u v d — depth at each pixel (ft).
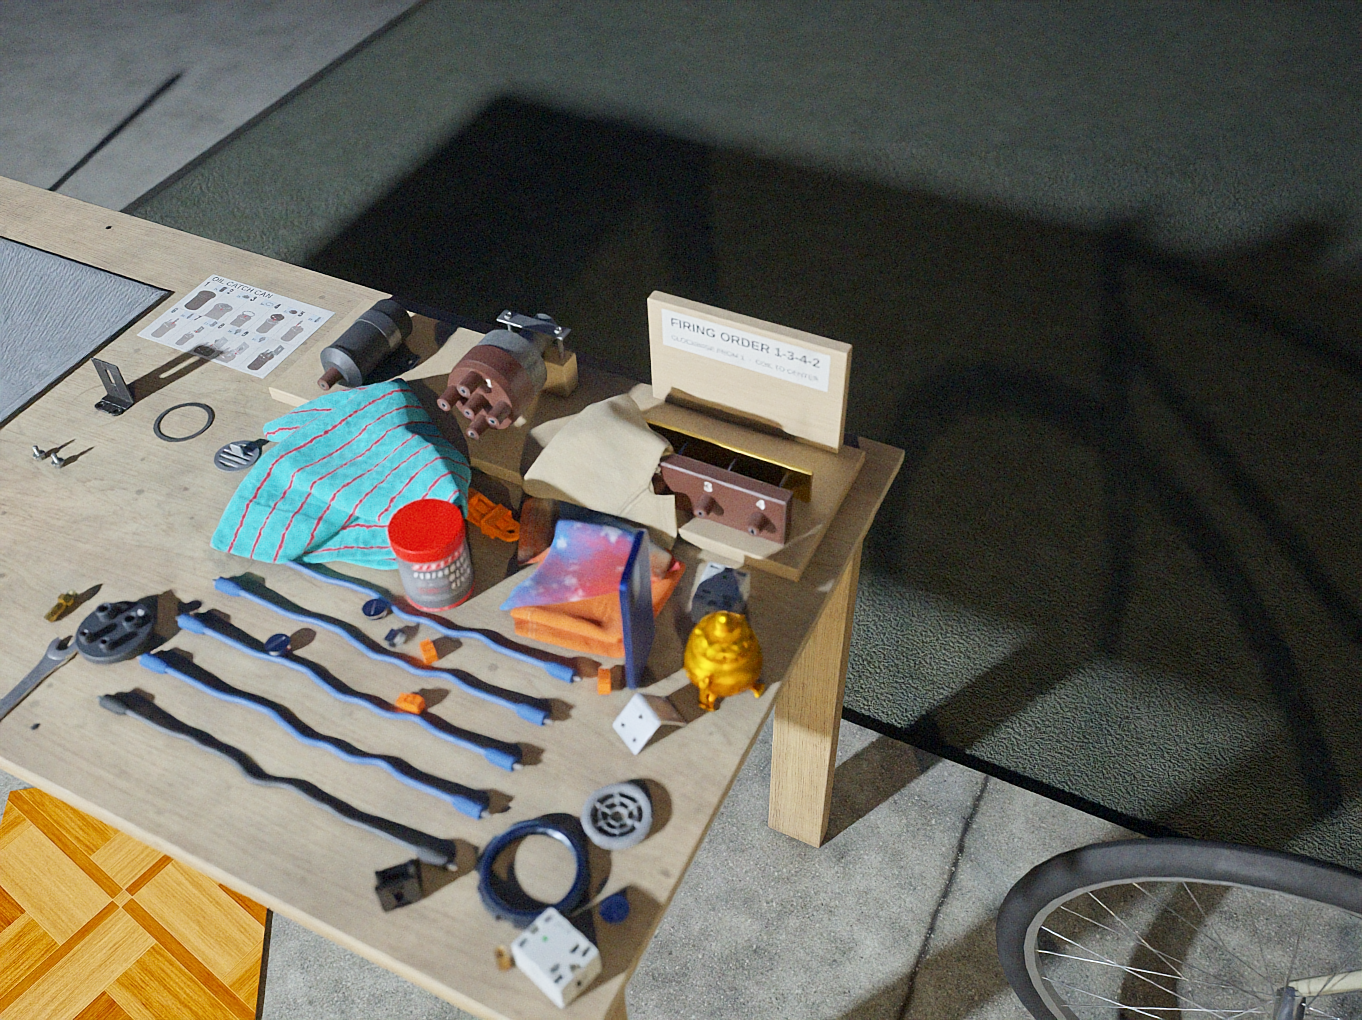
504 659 4.011
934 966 5.932
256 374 5.054
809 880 6.256
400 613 4.130
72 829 6.548
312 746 3.800
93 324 5.297
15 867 6.405
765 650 4.007
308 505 4.353
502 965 3.254
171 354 5.164
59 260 5.639
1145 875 4.258
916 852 6.347
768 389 4.481
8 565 4.360
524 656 3.977
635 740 3.782
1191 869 4.122
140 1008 5.874
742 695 3.886
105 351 5.190
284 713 3.888
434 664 4.005
